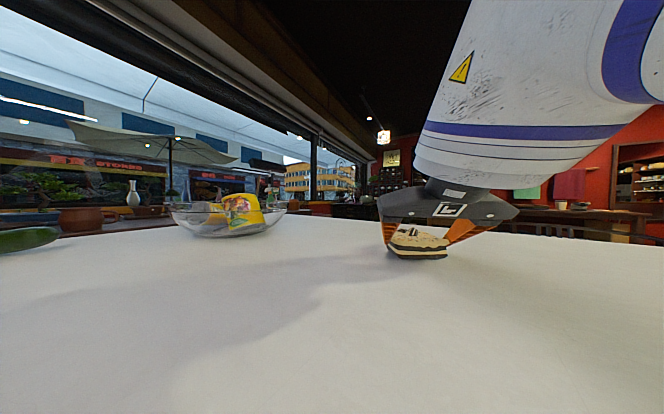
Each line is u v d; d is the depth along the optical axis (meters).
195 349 0.093
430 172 0.129
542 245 0.305
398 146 3.351
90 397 0.070
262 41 1.097
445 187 0.144
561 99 0.068
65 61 1.557
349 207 2.165
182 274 0.182
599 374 0.081
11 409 0.066
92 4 0.683
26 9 0.768
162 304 0.131
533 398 0.071
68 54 1.480
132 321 0.113
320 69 1.607
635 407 0.068
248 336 0.101
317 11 1.107
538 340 0.100
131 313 0.121
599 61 0.051
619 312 0.125
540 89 0.069
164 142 2.667
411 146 2.939
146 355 0.089
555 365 0.085
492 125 0.086
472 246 0.296
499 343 0.098
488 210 0.157
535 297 0.144
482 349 0.094
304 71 1.471
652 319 0.118
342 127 2.150
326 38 1.294
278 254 0.248
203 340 0.098
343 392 0.073
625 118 0.071
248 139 3.449
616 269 0.202
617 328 0.110
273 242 0.314
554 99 0.069
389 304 0.133
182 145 2.808
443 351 0.092
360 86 1.848
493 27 0.071
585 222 2.056
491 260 0.229
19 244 0.229
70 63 1.580
